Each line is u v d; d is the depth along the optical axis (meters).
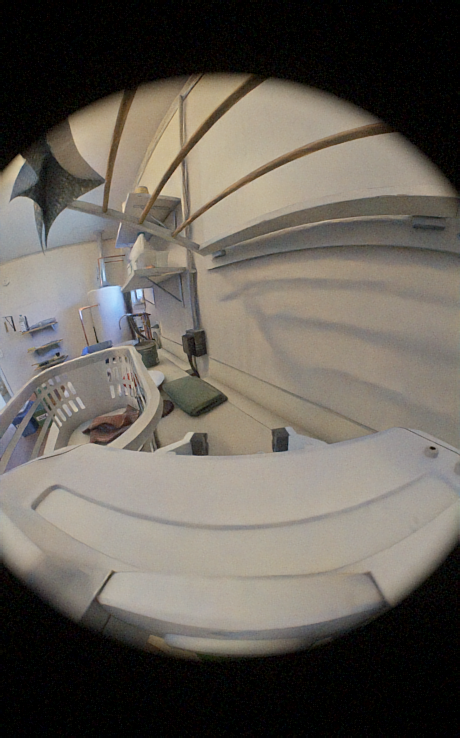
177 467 0.060
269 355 0.460
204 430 0.448
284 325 0.389
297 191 0.213
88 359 0.466
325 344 0.319
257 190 0.272
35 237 0.906
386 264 0.171
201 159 0.329
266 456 0.064
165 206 0.538
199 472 0.057
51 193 0.094
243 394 0.588
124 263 1.898
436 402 0.151
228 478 0.052
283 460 0.059
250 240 0.353
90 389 0.481
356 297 0.236
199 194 0.431
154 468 0.059
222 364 0.638
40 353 1.656
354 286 0.231
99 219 1.210
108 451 0.069
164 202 0.503
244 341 0.524
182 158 0.129
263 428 0.437
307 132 0.118
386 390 0.232
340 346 0.292
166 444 0.403
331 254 0.240
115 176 0.676
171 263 0.758
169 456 0.069
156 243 0.842
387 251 0.160
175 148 0.397
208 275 0.558
